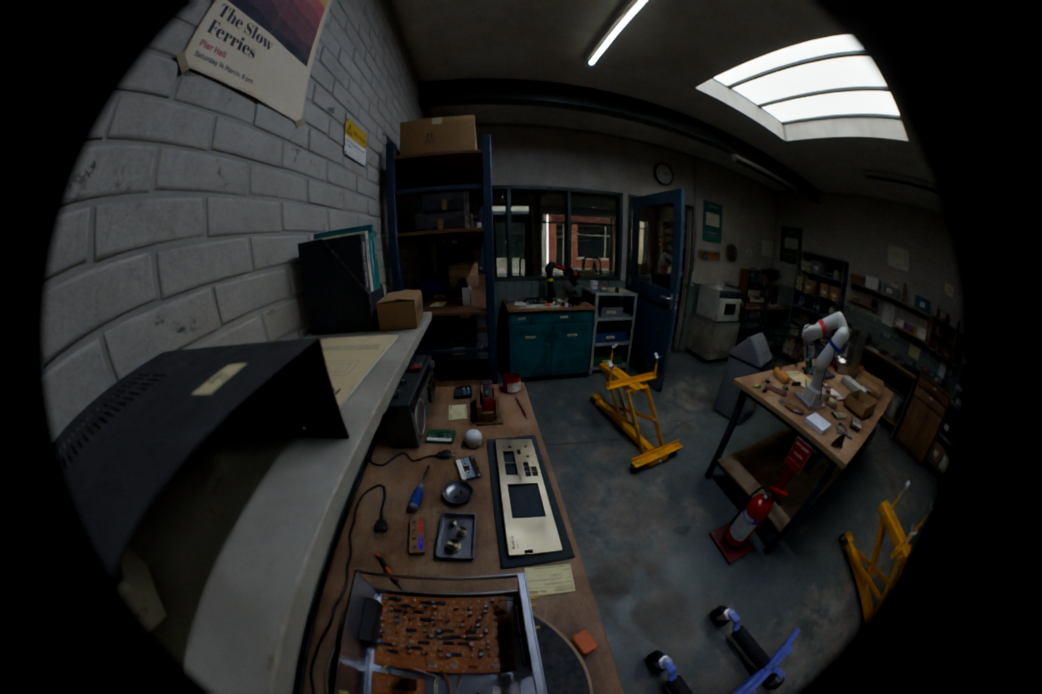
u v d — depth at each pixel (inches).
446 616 12.96
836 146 31.62
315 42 12.50
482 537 22.56
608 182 111.27
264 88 9.92
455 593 14.63
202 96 4.88
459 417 41.87
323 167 22.89
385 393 13.14
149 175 3.90
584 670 8.91
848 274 71.34
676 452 70.26
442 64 50.99
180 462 2.18
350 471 8.30
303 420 9.01
